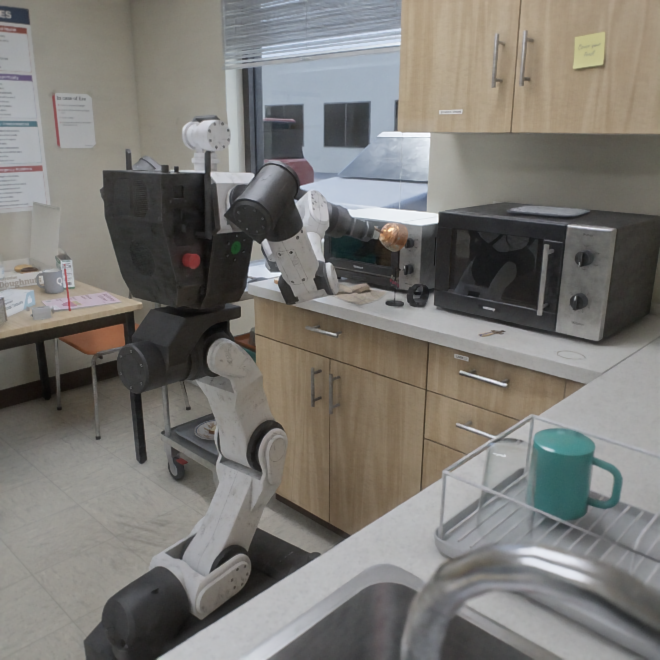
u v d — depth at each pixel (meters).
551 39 1.632
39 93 3.229
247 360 1.588
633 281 1.680
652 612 0.273
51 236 3.046
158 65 3.397
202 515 2.466
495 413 1.668
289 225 1.357
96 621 1.920
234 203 1.285
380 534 0.839
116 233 1.401
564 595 0.298
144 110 3.579
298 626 0.677
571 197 2.005
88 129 3.449
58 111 3.314
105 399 3.537
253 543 1.985
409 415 1.877
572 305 1.586
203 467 2.823
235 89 3.089
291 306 2.144
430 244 2.041
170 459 2.697
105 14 3.384
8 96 3.125
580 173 1.969
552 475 0.816
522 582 0.313
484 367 1.661
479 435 1.717
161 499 2.572
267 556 1.924
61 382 3.634
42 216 3.131
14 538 2.312
